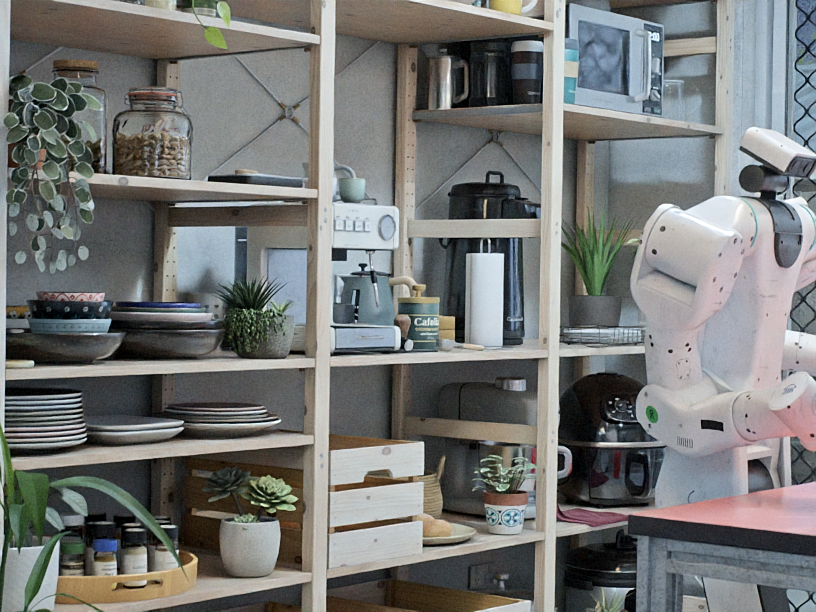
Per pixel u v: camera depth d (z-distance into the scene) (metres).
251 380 4.325
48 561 2.911
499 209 4.646
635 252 4.974
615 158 5.504
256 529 3.653
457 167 4.933
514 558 5.183
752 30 5.264
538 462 4.415
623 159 5.485
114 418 3.656
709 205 2.864
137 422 3.634
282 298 4.018
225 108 4.236
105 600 3.353
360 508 3.871
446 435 4.612
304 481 3.759
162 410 4.037
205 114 4.186
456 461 4.770
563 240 5.340
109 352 3.353
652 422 2.897
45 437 3.229
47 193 3.092
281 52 4.380
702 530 2.418
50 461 3.198
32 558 3.181
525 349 4.402
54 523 3.222
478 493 4.767
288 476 3.874
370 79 4.641
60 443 3.239
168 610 4.064
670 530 2.450
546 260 4.399
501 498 4.324
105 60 3.945
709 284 2.769
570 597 4.994
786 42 5.238
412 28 4.393
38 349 3.249
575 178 5.382
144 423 3.621
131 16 3.364
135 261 4.028
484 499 4.362
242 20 4.273
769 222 2.917
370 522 4.124
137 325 3.493
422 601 4.597
